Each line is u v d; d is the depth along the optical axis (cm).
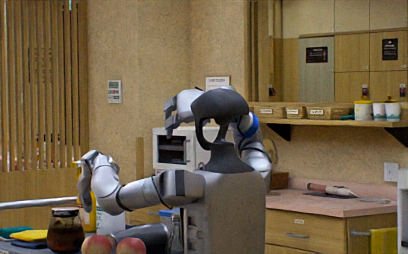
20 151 618.0
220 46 596.1
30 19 620.3
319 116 511.6
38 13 622.6
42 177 626.5
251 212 261.4
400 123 475.9
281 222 489.3
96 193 262.8
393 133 481.3
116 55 616.4
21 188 618.8
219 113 257.1
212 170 256.9
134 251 281.6
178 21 614.5
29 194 621.9
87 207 292.7
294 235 477.0
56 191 632.2
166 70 610.4
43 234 320.8
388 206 471.1
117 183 262.6
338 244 460.4
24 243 320.4
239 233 259.1
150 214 574.3
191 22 617.0
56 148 631.7
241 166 261.2
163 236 298.5
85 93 641.6
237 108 258.0
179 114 274.3
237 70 584.9
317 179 535.3
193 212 257.8
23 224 620.2
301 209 476.4
